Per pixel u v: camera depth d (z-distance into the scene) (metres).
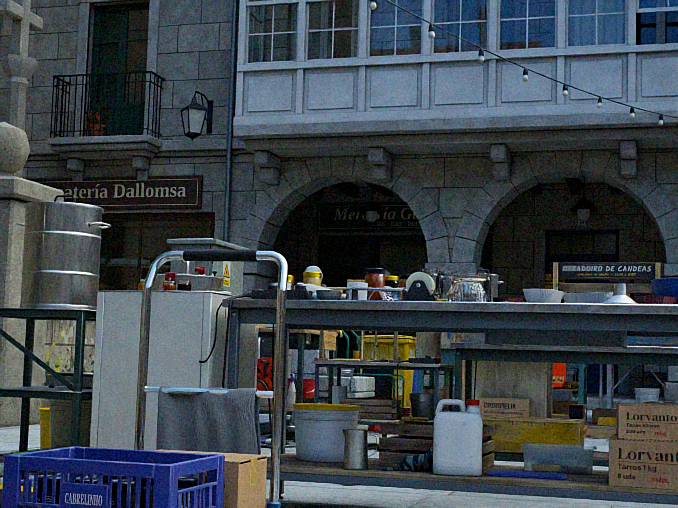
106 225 4.790
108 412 4.431
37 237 4.685
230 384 4.313
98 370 4.462
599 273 7.485
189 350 4.361
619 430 3.902
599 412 7.714
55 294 4.647
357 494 5.099
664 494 3.829
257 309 4.326
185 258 3.072
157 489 2.277
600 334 4.110
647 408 3.890
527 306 3.997
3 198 7.686
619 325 3.936
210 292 4.363
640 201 14.771
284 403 4.888
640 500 3.847
